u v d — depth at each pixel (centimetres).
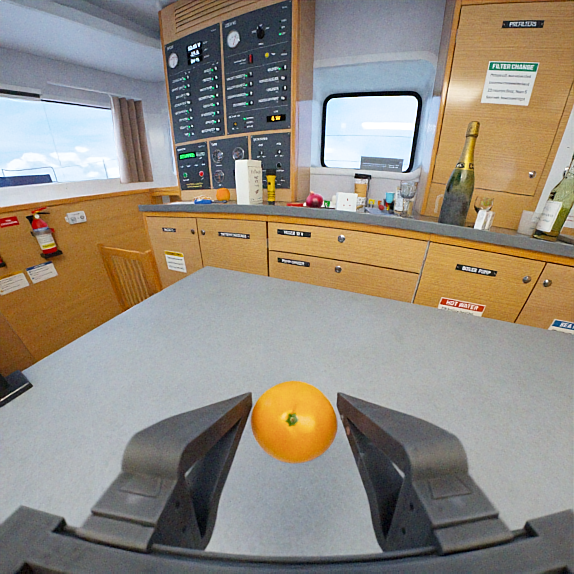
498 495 17.6
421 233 67.1
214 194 123.3
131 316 46.8
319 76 103.5
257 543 15.7
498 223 77.8
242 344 40.4
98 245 141.8
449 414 26.8
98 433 23.1
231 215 91.0
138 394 29.1
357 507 18.2
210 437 7.4
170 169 176.0
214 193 123.0
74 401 26.6
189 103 102.6
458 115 67.8
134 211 164.4
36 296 111.2
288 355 38.2
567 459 19.4
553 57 49.4
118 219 153.2
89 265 139.5
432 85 84.5
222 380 32.8
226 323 46.0
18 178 122.5
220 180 117.4
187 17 82.1
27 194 105.6
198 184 123.9
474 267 64.4
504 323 45.7
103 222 142.9
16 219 95.7
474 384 31.0
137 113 140.0
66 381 29.4
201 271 70.5
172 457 5.5
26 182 127.1
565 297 55.9
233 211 88.3
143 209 108.1
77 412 25.2
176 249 112.8
